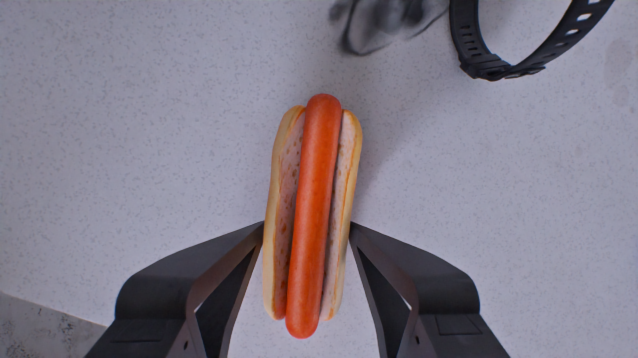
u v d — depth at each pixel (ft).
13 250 0.455
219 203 0.484
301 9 0.476
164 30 0.455
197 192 0.479
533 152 0.539
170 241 0.480
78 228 0.463
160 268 0.238
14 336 0.584
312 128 0.366
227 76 0.471
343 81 0.491
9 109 0.440
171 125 0.467
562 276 0.565
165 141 0.468
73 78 0.446
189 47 0.461
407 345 0.245
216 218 0.485
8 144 0.443
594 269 0.572
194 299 0.221
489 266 0.546
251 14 0.468
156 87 0.460
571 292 0.570
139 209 0.471
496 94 0.523
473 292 0.228
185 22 0.458
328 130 0.365
